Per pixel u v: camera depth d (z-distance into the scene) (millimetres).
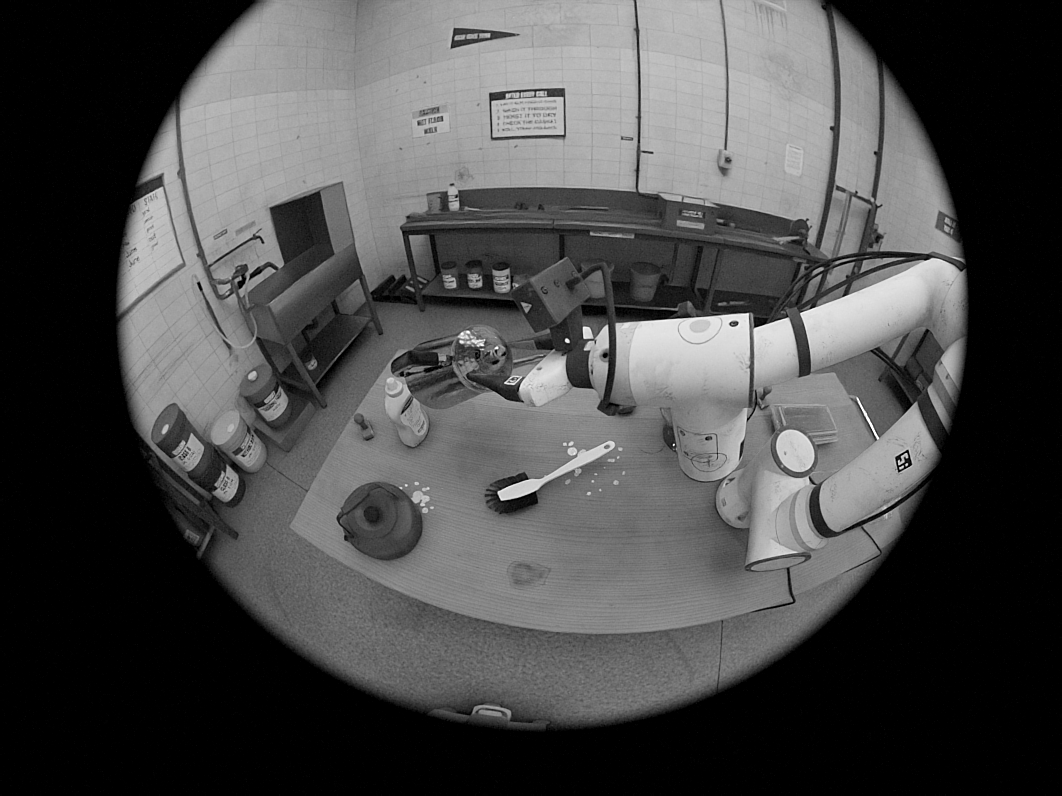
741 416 216
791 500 263
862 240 1788
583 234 2018
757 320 2371
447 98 1983
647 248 2494
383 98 1986
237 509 792
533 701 351
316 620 476
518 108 1985
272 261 1563
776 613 473
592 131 2029
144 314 500
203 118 609
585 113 1952
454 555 418
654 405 241
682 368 210
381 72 1828
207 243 951
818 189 1778
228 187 1021
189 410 784
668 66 1593
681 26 1345
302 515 413
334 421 1540
